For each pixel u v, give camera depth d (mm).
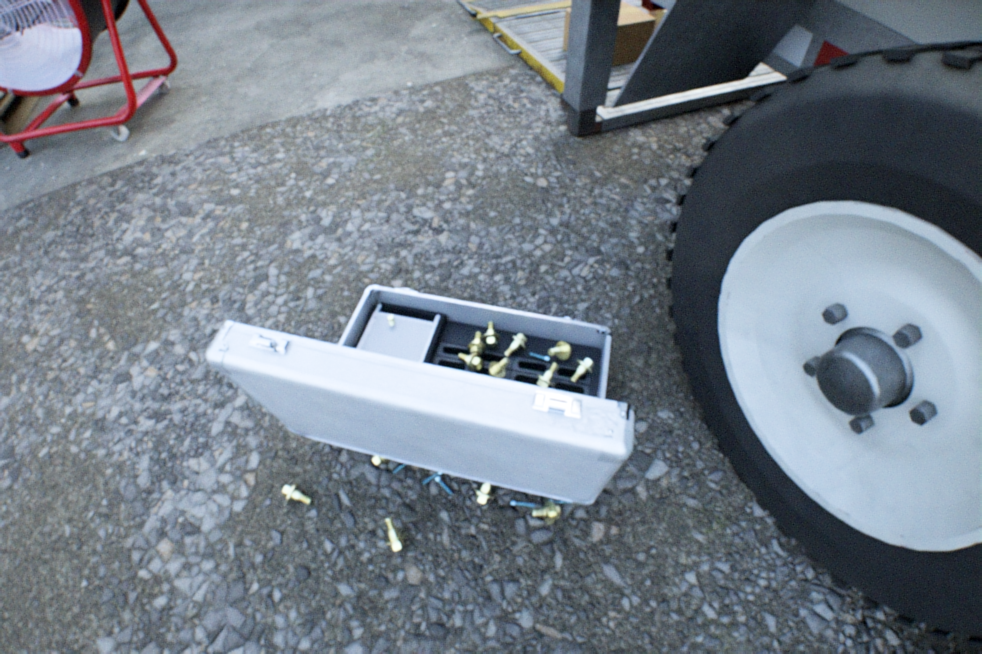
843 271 494
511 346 837
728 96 1456
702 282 653
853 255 476
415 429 496
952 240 331
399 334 851
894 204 373
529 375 818
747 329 636
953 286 377
